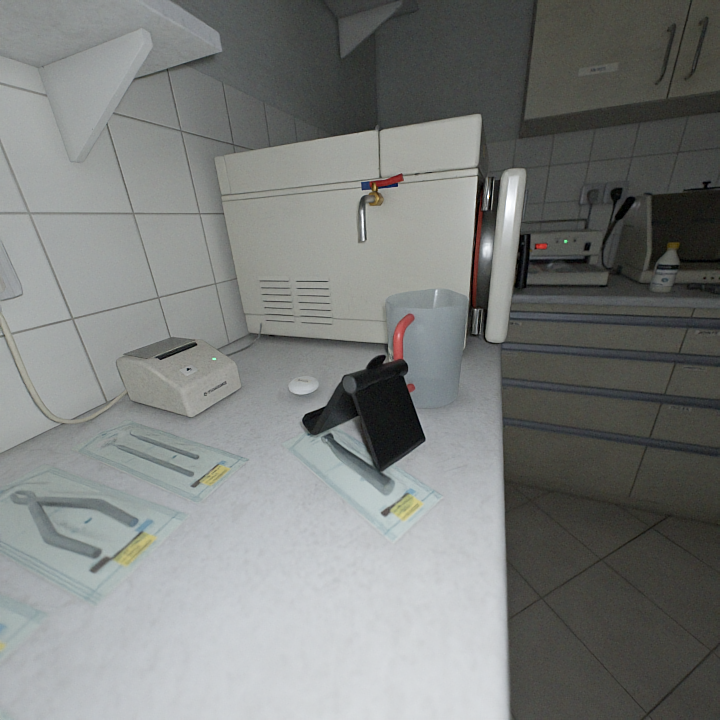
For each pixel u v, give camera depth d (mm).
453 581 254
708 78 984
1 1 316
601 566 1145
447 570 263
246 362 697
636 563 1148
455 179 546
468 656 211
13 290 410
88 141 459
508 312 603
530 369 1235
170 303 657
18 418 456
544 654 926
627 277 1308
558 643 948
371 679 203
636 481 1251
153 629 235
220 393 539
